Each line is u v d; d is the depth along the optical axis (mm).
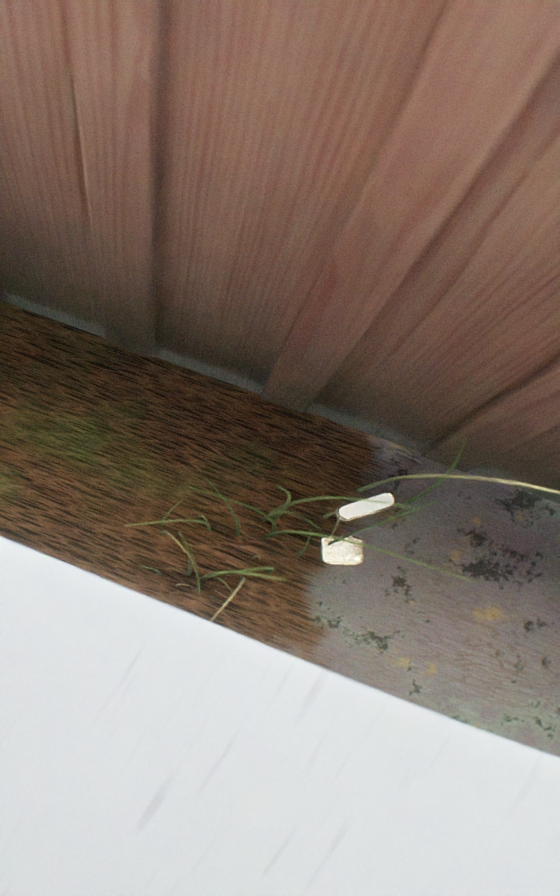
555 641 619
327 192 386
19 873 359
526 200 330
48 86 384
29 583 401
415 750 377
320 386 603
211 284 533
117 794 371
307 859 361
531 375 481
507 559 640
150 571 636
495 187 331
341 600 629
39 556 405
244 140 371
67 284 632
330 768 375
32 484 657
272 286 503
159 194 446
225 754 377
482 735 379
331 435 671
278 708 383
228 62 319
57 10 319
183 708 383
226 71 326
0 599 398
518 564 638
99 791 371
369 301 453
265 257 471
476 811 367
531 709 603
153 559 638
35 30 339
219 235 468
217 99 348
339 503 653
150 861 361
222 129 369
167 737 379
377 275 423
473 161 307
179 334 641
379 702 384
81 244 552
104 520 648
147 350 678
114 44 318
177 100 360
